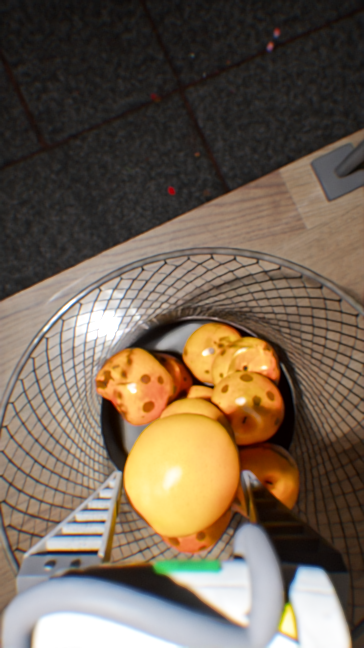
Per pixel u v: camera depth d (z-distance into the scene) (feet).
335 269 2.365
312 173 2.369
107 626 0.340
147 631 0.318
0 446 2.304
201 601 0.349
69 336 2.322
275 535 0.791
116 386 1.634
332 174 2.332
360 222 2.373
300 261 2.361
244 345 1.944
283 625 0.342
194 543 1.622
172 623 0.318
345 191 2.333
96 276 2.330
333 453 2.351
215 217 2.352
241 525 2.332
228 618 0.343
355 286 2.367
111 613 0.323
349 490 2.351
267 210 2.360
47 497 2.307
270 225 2.359
